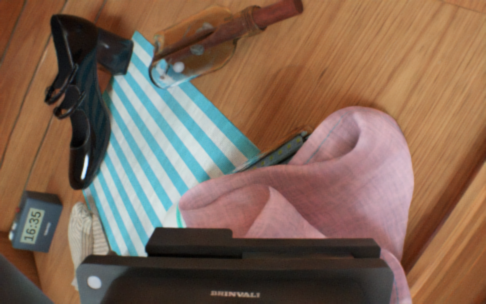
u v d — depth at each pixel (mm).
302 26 317
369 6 274
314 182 207
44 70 581
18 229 564
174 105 417
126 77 523
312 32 308
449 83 221
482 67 208
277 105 317
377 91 255
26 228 569
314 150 220
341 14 291
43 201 574
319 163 204
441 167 214
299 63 310
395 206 221
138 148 451
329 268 118
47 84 595
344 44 283
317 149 220
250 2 375
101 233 458
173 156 396
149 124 446
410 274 192
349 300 107
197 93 392
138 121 467
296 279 118
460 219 181
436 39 232
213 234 143
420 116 230
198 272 117
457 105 215
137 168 442
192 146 377
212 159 351
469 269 337
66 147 646
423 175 221
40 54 564
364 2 278
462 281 344
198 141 372
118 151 487
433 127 222
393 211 221
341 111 221
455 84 218
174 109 415
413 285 189
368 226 231
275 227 201
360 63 269
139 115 469
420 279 189
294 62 314
